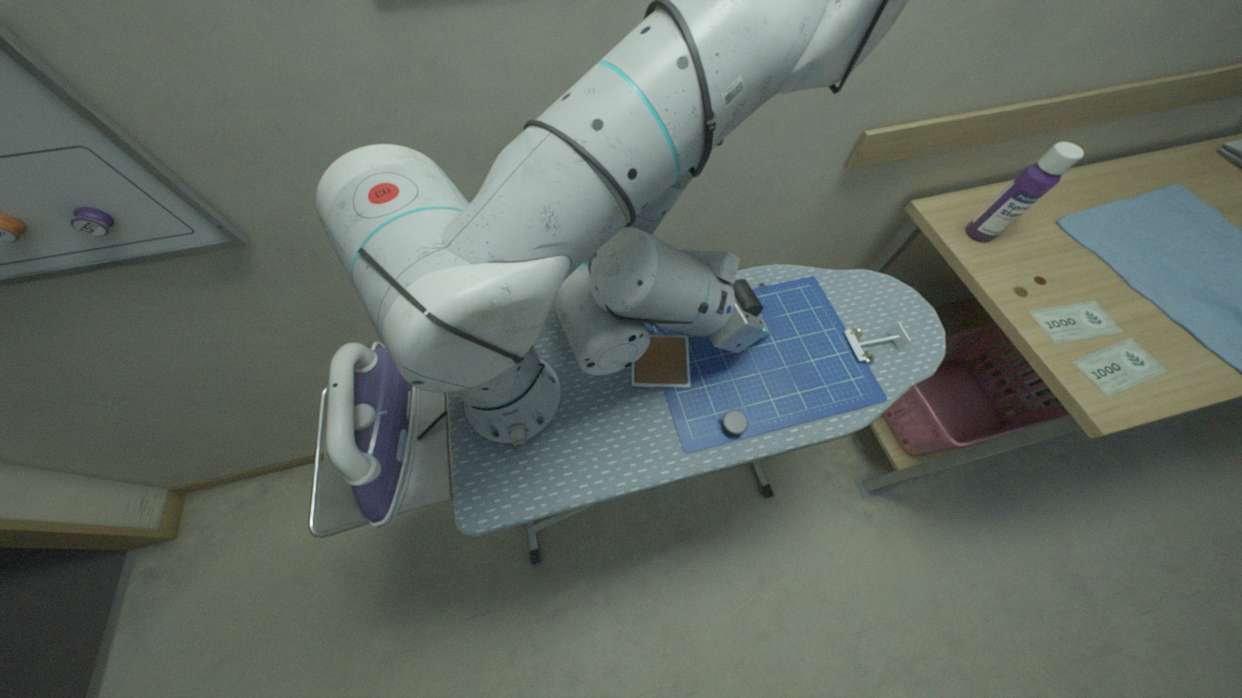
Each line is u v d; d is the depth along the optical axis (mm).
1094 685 1189
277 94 499
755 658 1215
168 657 1216
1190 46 809
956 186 1014
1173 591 1299
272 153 555
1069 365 781
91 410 926
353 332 918
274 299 778
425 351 276
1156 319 830
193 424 1079
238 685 1185
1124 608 1277
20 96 436
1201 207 969
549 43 524
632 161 288
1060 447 1512
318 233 678
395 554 1342
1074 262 898
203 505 1413
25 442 967
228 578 1310
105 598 1285
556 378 693
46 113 453
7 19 396
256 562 1331
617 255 451
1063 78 797
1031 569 1326
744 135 722
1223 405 1590
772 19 280
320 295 798
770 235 996
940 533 1375
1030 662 1213
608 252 462
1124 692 1182
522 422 625
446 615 1264
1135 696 1178
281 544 1356
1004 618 1263
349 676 1194
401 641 1233
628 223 343
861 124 768
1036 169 787
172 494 1384
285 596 1287
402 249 285
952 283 1544
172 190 549
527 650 1223
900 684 1188
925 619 1261
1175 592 1298
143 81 458
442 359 292
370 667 1204
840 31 298
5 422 890
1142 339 808
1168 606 1280
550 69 551
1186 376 771
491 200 285
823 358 718
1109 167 1042
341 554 1342
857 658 1216
